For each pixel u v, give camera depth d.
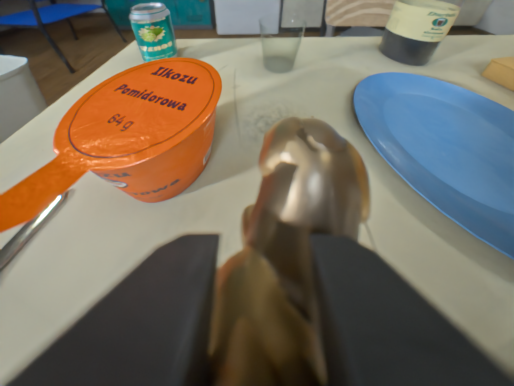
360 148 0.177
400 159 0.160
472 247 0.118
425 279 0.106
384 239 0.121
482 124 0.201
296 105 0.225
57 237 0.119
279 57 0.328
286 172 0.064
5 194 0.076
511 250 0.109
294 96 0.239
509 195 0.142
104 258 0.111
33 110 0.630
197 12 1.682
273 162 0.069
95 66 1.197
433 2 0.320
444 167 0.160
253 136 0.186
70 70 1.118
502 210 0.133
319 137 0.073
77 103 0.124
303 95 0.241
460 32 1.838
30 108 0.621
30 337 0.088
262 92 0.245
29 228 0.121
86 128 0.107
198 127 0.109
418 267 0.110
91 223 0.125
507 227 0.122
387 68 0.302
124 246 0.116
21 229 0.120
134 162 0.091
